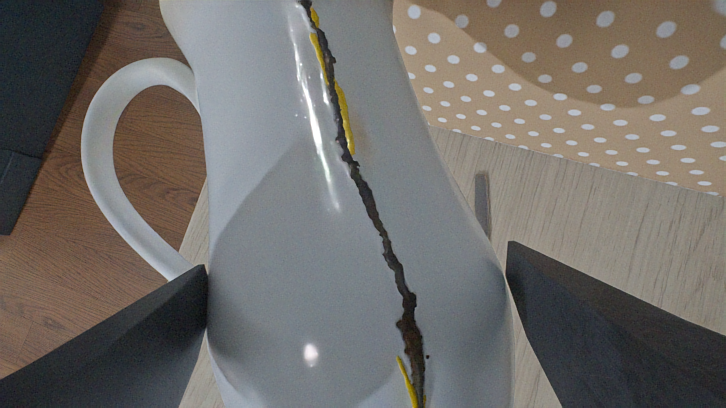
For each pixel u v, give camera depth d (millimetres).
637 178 314
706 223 302
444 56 215
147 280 1161
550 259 82
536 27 184
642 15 169
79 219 1229
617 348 59
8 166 1193
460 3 188
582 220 315
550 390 299
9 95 1149
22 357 1181
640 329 57
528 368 304
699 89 182
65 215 1238
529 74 206
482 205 327
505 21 187
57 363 62
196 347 89
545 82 208
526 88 217
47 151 1287
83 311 1176
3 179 1190
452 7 190
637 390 56
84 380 60
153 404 75
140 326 72
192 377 342
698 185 256
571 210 318
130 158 1237
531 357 305
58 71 1261
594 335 64
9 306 1215
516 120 252
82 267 1200
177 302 82
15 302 1214
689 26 166
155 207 1196
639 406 56
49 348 1172
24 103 1193
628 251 307
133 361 70
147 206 1201
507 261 95
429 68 229
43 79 1225
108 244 1199
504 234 322
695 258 299
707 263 297
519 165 330
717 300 292
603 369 63
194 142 1212
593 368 65
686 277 298
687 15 164
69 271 1204
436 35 204
